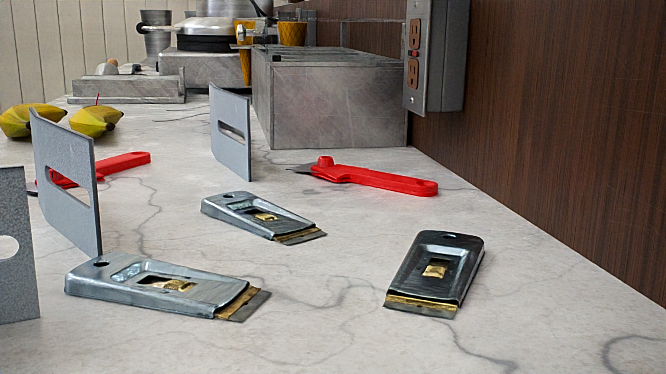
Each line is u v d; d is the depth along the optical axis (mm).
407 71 646
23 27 2764
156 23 1902
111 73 1357
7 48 2774
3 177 301
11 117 750
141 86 1119
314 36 1501
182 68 1154
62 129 409
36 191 538
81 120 750
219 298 336
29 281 317
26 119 756
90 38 2822
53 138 428
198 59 1251
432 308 337
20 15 2750
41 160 459
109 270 359
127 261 373
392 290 354
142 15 1906
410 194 561
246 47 1107
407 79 643
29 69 2810
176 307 329
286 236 442
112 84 1109
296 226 455
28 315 321
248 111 580
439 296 343
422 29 595
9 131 752
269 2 1564
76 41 2815
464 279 361
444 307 336
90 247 401
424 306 338
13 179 303
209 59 1255
